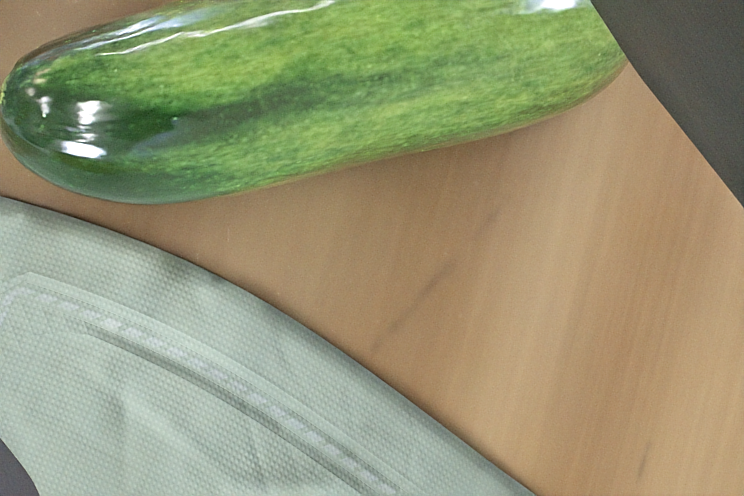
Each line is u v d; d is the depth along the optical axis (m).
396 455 0.238
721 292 0.262
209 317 0.229
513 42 0.218
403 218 0.243
